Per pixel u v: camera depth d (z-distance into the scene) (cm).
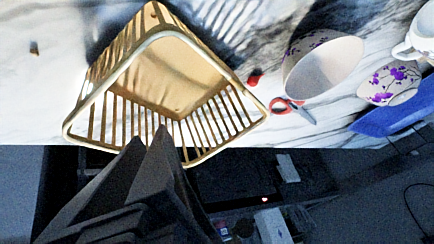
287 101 38.3
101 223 8.8
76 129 30.1
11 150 92.1
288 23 25.5
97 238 8.1
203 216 13.5
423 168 146.2
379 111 54.0
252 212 137.9
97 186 11.7
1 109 24.4
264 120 25.9
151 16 20.3
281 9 23.7
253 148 170.4
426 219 144.6
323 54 29.8
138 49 14.0
